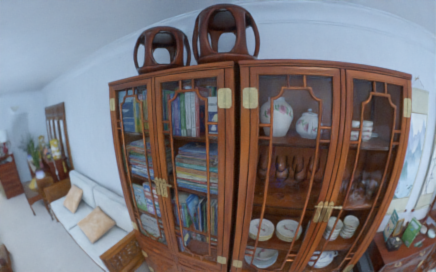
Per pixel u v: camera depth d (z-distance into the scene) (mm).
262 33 916
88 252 1122
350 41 679
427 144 422
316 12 709
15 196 1886
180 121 845
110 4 700
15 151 2273
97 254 1122
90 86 1757
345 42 697
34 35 649
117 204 1553
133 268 1185
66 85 2144
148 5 812
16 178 2035
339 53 734
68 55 1318
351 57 701
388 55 552
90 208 1883
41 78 1835
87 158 2077
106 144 1755
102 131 1752
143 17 959
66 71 1884
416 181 487
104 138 1755
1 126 1857
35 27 568
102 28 980
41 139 2726
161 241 1125
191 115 821
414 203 476
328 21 704
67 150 2380
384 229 610
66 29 798
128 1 721
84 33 967
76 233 1321
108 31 1060
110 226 1512
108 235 1453
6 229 923
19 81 1500
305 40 814
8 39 466
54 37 830
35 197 1807
